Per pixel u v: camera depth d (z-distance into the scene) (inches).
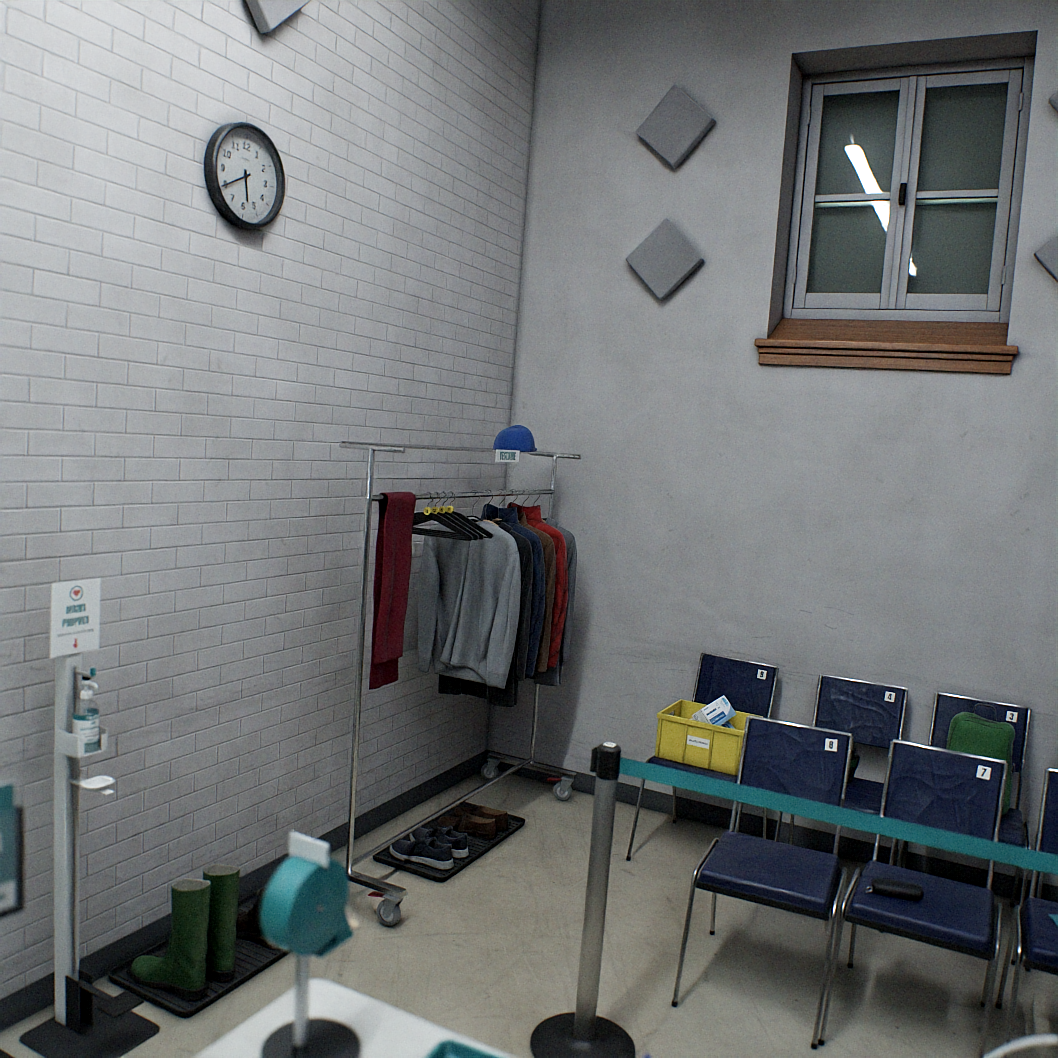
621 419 183.05
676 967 127.97
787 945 135.76
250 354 126.67
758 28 166.54
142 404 111.70
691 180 173.91
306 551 141.67
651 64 176.09
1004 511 152.93
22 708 101.66
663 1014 116.81
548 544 165.26
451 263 167.98
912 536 159.77
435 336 166.12
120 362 108.20
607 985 122.47
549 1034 109.62
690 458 177.12
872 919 111.27
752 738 134.38
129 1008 100.07
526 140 186.97
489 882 149.07
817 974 128.36
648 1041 111.11
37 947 106.23
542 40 186.12
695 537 177.54
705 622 177.56
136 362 110.21
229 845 133.46
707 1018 116.55
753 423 171.27
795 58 166.29
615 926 138.06
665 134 172.78
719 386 173.78
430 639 160.52
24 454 98.65
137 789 117.36
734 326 171.84
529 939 132.65
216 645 127.09
